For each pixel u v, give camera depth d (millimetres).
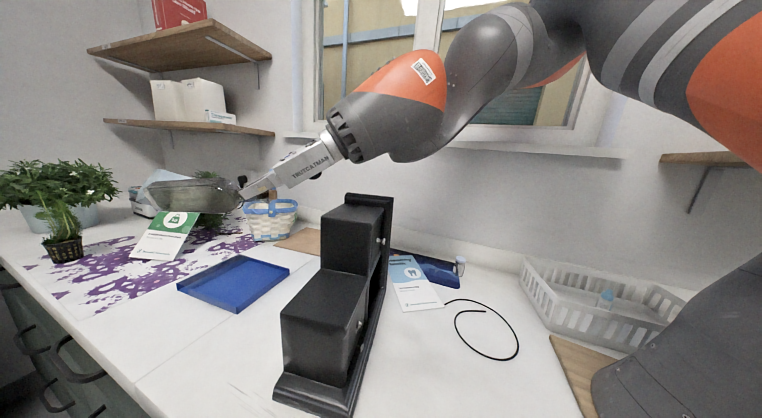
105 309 329
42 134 793
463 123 317
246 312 349
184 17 717
